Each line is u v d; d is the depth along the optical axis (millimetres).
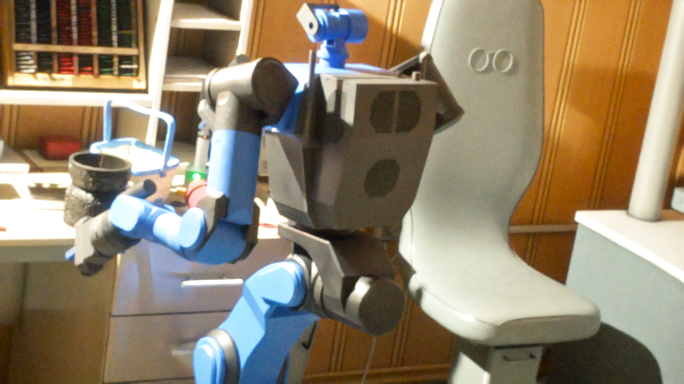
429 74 3053
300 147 2855
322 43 4181
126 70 3755
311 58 2792
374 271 2910
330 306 2917
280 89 2775
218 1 3907
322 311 2954
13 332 3955
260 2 4047
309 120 2814
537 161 4381
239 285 3483
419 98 2844
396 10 4259
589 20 4597
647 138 4483
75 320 3548
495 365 4068
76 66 3677
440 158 4197
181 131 4057
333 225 2858
